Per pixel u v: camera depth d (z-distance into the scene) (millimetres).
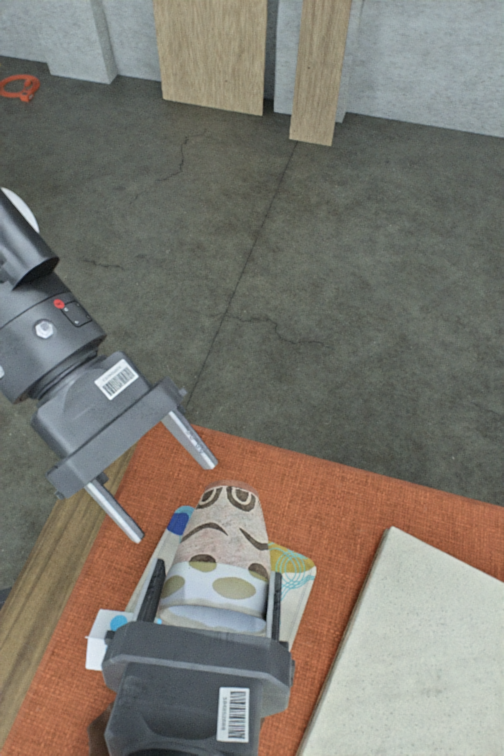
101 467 351
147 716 269
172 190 2443
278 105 2775
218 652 298
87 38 2778
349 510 714
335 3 2154
